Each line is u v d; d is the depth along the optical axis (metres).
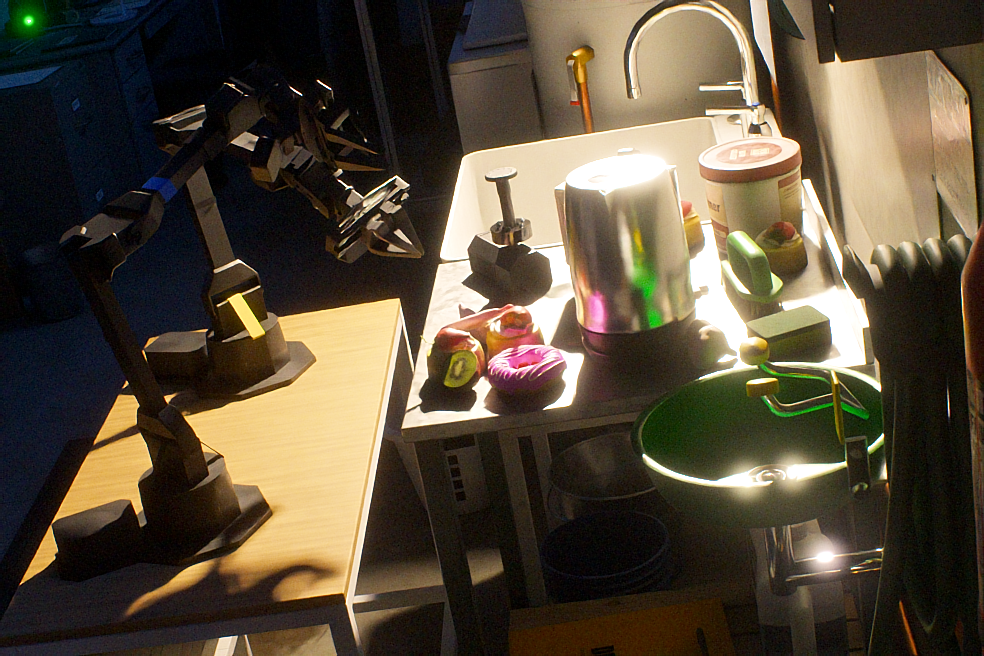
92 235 2.039
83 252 2.022
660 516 3.159
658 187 2.045
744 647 2.569
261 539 2.169
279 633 3.328
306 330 2.849
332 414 2.502
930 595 1.555
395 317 2.833
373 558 3.550
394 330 2.792
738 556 3.289
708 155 2.429
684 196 3.166
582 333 2.152
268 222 5.963
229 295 2.660
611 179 2.059
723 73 3.230
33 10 6.747
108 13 6.257
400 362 2.932
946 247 1.396
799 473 1.822
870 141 2.276
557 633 2.692
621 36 3.161
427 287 5.039
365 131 2.117
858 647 2.511
